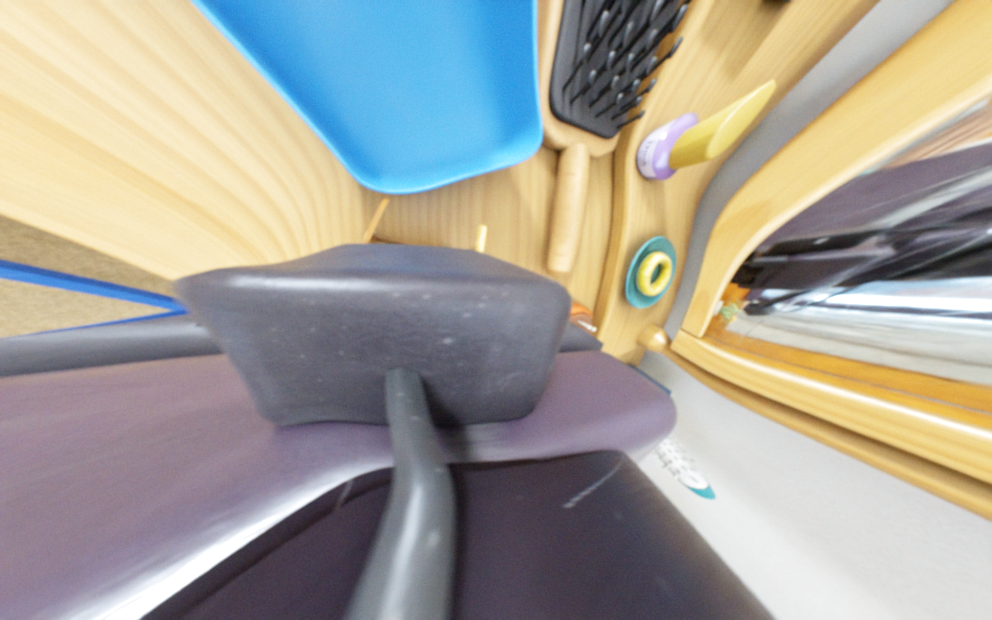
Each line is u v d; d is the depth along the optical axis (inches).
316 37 3.28
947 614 9.22
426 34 3.59
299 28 3.23
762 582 12.56
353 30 3.36
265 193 3.75
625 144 5.70
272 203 3.83
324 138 2.64
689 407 11.93
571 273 8.41
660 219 7.71
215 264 4.03
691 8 4.77
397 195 4.94
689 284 11.69
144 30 3.19
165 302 22.82
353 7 3.33
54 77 3.22
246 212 3.80
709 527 13.30
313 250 4.65
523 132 4.03
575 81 4.18
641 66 4.64
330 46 3.33
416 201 5.24
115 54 3.21
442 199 5.47
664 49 4.97
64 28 3.15
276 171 3.67
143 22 3.18
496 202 6.06
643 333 11.10
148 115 3.33
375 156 3.90
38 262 23.63
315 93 3.25
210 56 3.28
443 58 3.71
